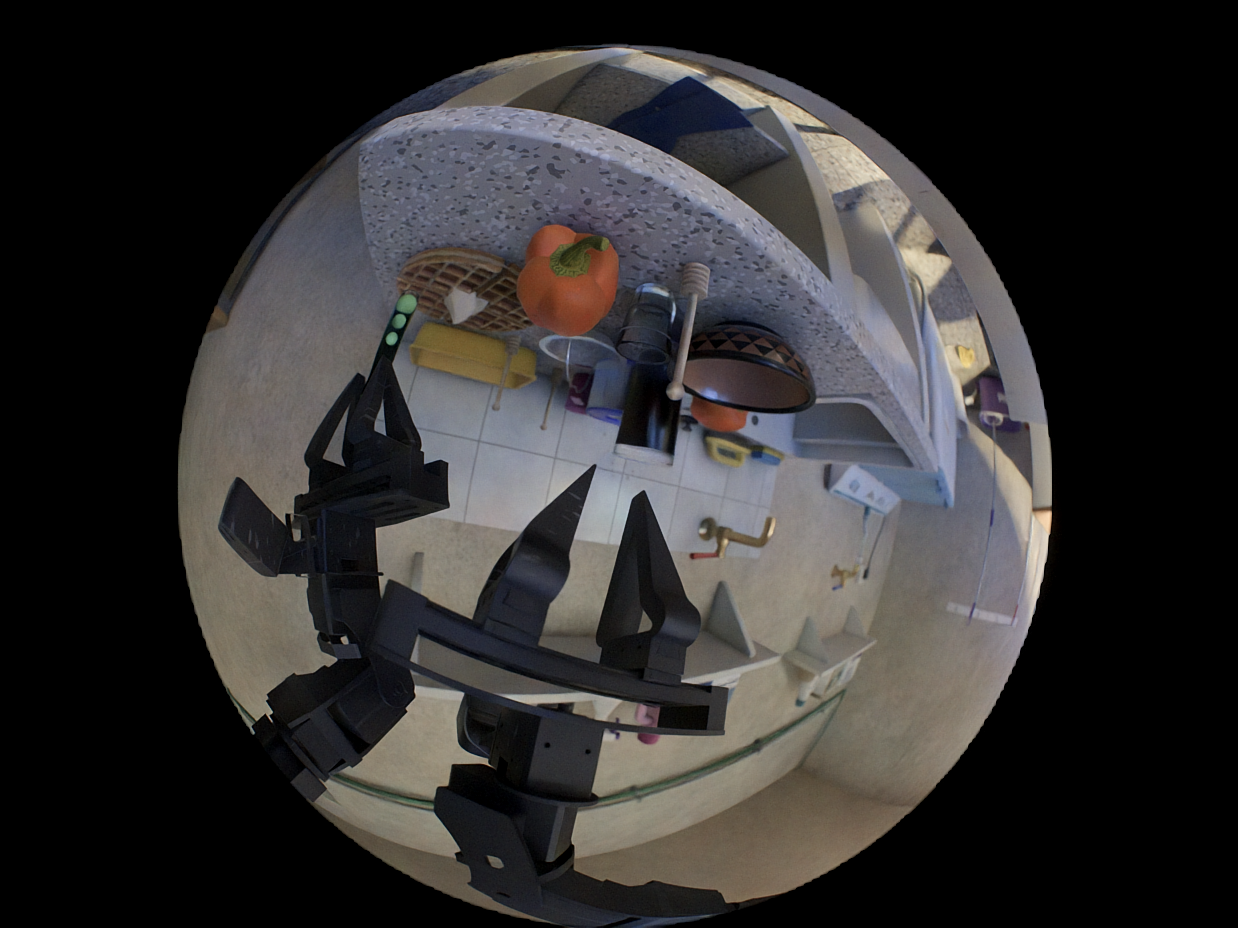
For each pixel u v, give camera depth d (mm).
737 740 1133
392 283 287
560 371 585
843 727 1564
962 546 1178
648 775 921
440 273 255
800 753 1654
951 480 892
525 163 128
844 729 1547
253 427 357
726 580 927
